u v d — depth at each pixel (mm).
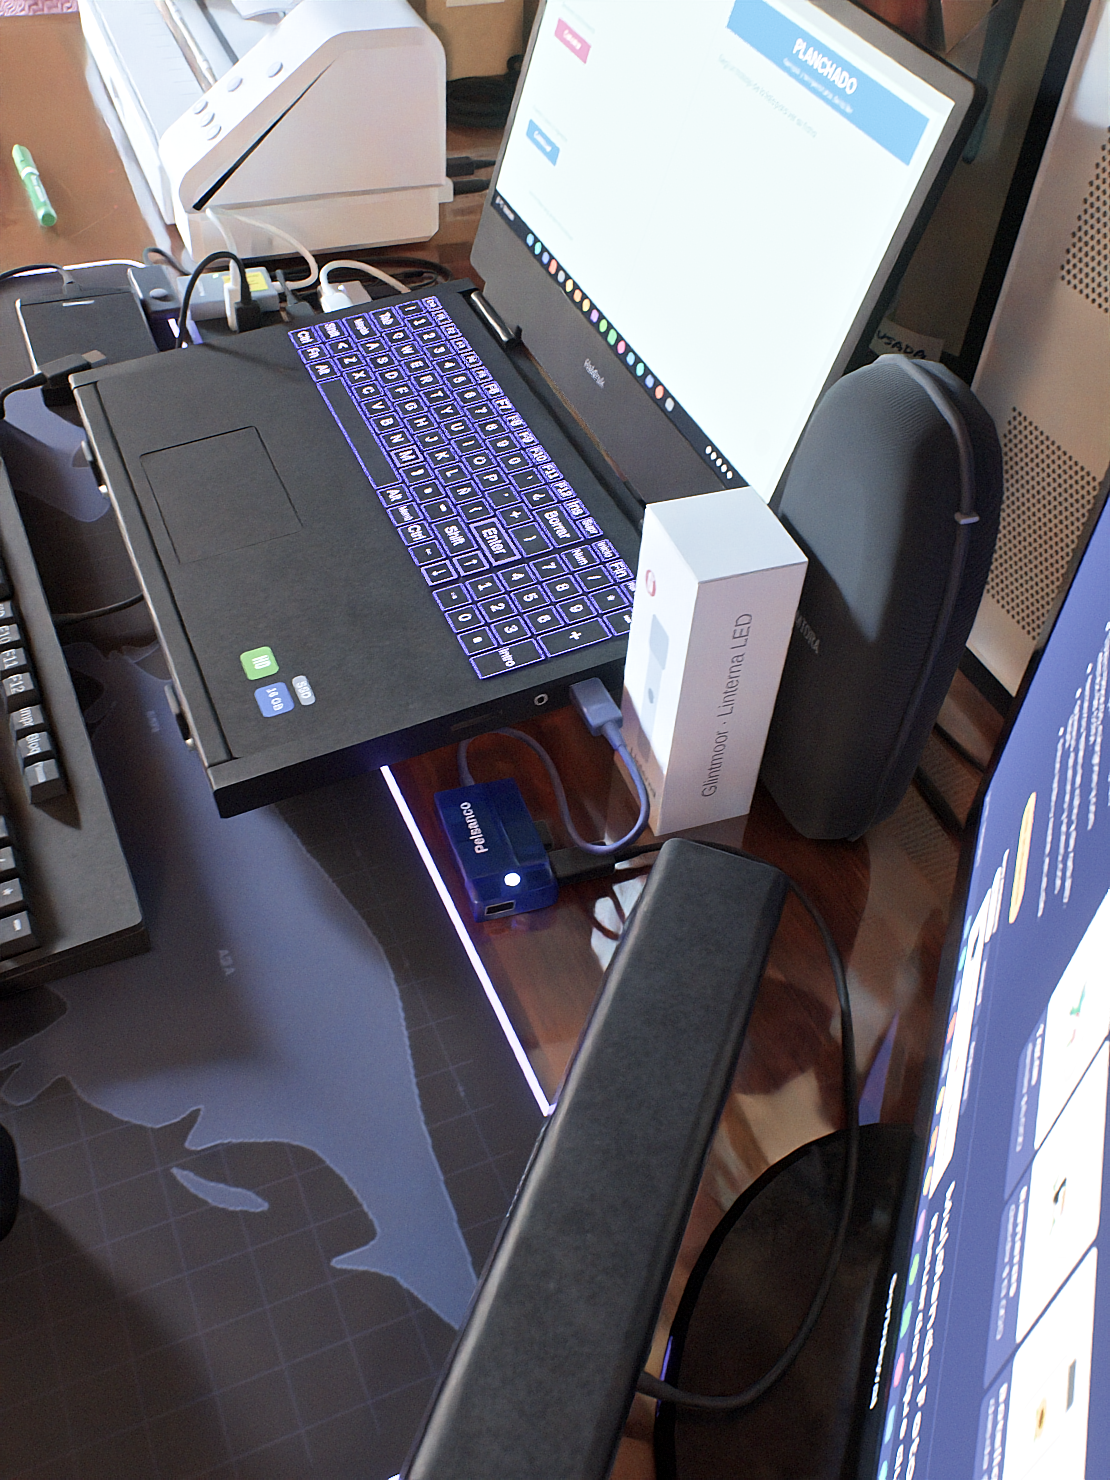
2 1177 515
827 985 623
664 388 726
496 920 638
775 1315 504
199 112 999
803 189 625
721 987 540
